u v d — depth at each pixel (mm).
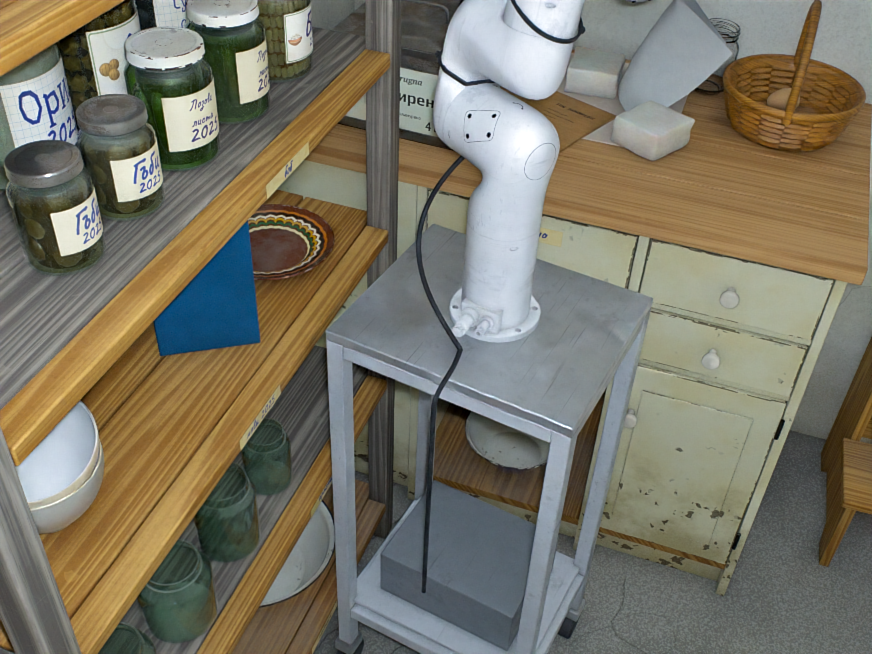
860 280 1429
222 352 1317
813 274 1450
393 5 1325
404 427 2018
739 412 1684
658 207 1524
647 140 1612
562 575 1754
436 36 1583
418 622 1669
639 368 1702
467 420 2113
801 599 1993
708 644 1905
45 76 999
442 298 1365
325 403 1716
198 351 1317
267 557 1460
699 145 1680
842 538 2118
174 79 1040
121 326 891
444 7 1607
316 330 1360
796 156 1664
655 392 1722
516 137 1116
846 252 1448
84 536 1076
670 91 1694
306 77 1295
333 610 1810
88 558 1054
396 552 1657
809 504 2189
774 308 1534
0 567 813
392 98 1415
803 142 1647
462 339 1299
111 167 975
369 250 1510
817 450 2318
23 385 831
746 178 1601
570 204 1523
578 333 1317
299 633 1757
